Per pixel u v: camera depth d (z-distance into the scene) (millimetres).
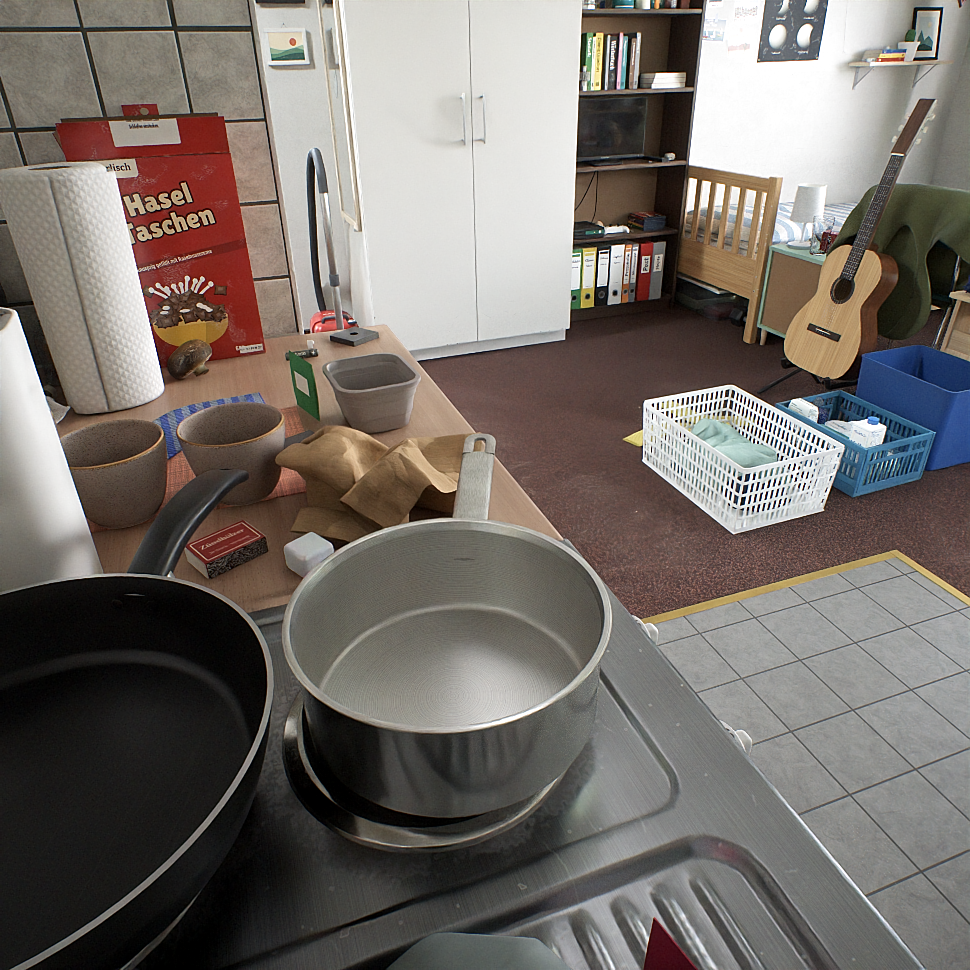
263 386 895
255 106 925
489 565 456
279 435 627
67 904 313
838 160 4467
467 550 454
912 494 2358
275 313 1052
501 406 3043
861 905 325
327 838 362
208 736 391
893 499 2334
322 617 414
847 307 2758
